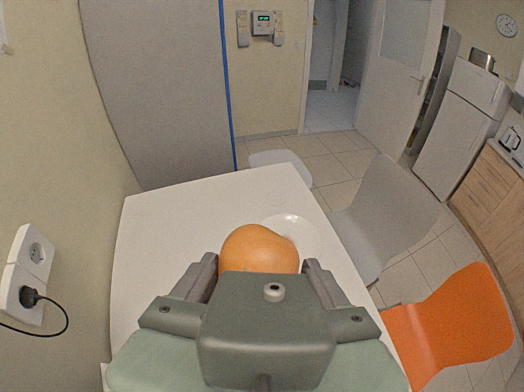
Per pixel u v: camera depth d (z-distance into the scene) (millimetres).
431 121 1786
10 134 159
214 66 612
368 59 1853
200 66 597
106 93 533
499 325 215
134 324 381
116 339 344
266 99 1973
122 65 489
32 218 222
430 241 1292
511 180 722
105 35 382
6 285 108
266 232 152
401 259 1219
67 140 362
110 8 318
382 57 1599
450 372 551
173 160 849
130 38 431
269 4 1225
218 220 612
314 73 3502
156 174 871
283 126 2280
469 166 1192
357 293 440
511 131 702
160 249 538
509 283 693
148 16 399
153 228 589
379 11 1282
